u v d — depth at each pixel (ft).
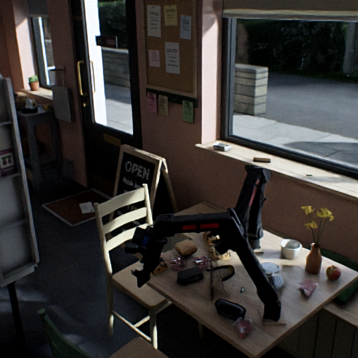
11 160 6.655
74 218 13.186
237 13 9.259
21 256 7.228
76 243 11.883
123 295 9.790
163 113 11.009
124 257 11.208
